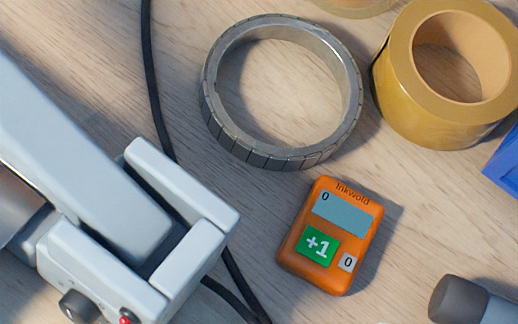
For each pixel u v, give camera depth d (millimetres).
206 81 712
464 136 730
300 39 757
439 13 741
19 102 562
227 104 735
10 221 612
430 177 745
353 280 703
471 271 724
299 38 756
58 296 659
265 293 688
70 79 718
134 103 721
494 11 751
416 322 701
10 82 561
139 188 589
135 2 752
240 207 707
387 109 743
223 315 676
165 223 592
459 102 715
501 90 726
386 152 746
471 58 784
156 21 749
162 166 587
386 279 709
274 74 752
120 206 581
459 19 753
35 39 725
